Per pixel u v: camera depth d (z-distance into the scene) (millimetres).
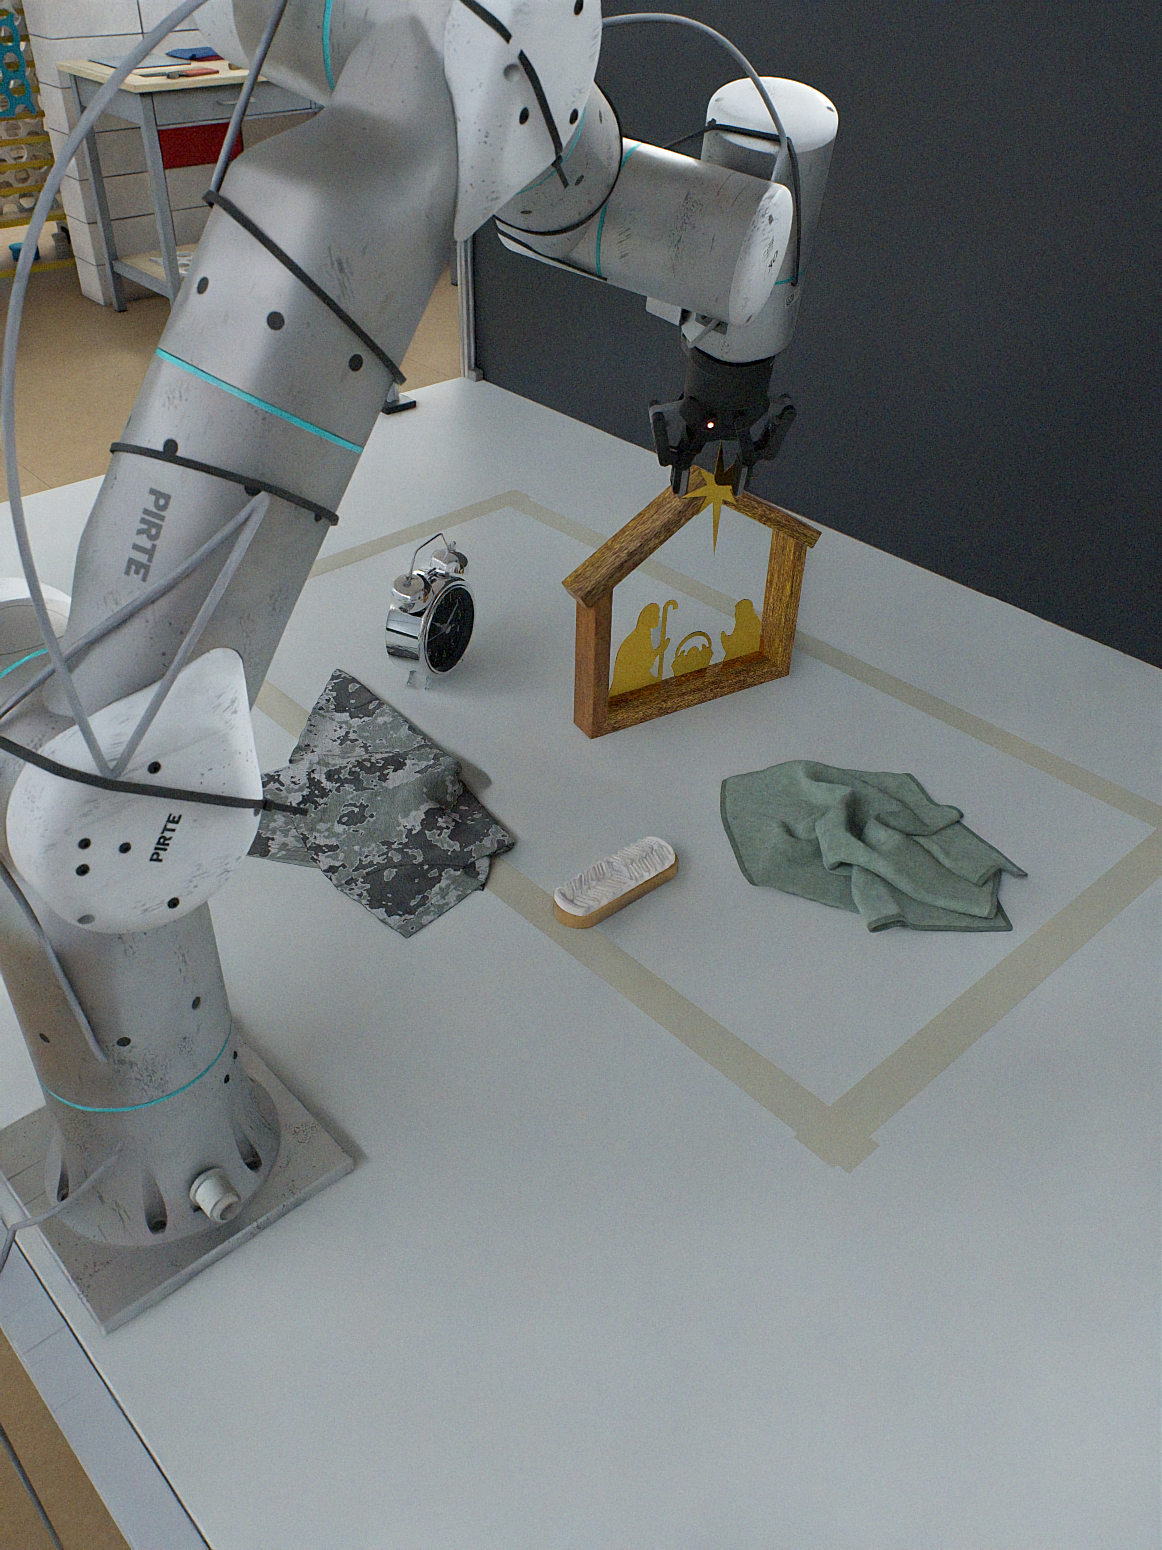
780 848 1179
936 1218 887
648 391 1928
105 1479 738
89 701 586
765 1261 857
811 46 1504
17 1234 860
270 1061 985
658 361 1888
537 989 1054
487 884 1156
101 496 590
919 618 1572
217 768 613
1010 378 1484
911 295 1536
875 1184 909
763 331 1047
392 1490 734
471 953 1085
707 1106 961
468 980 1060
